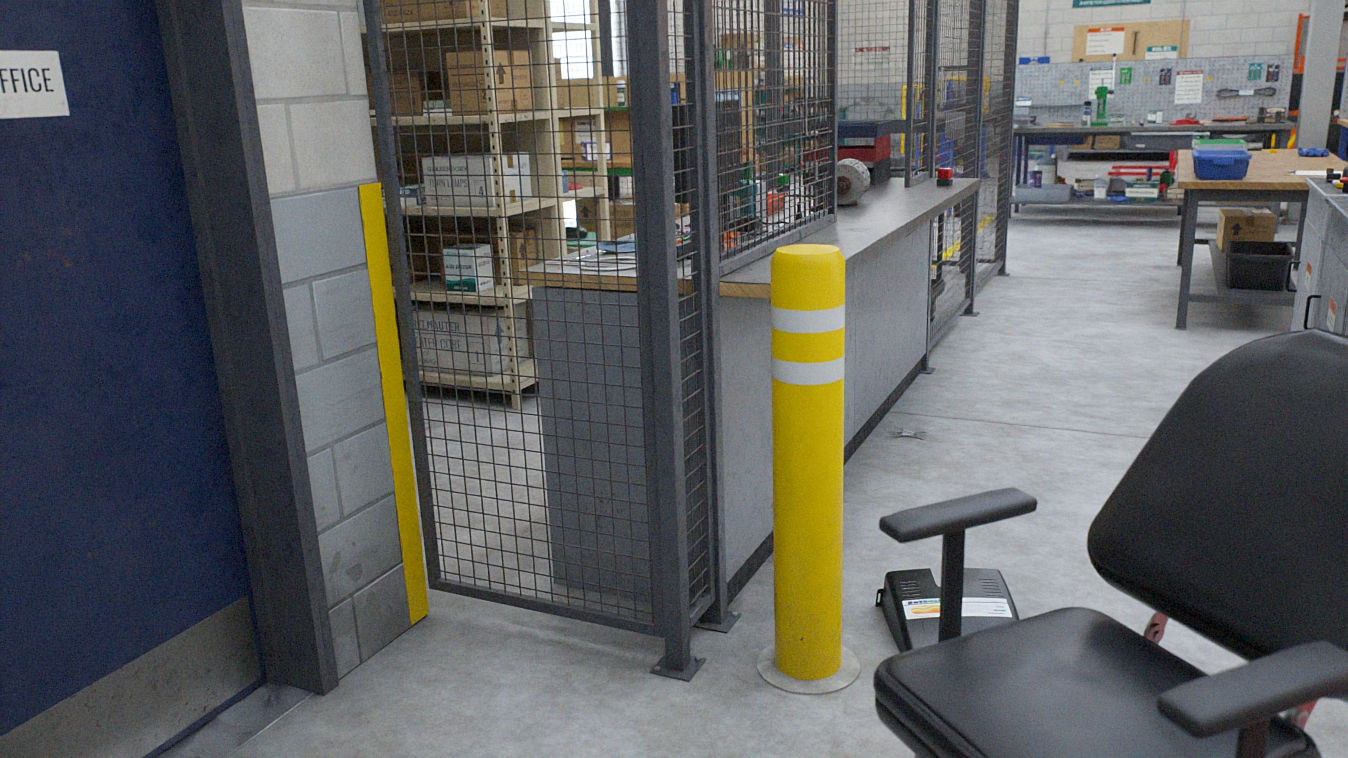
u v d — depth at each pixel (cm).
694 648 272.7
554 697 253.4
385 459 272.8
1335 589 148.8
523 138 492.7
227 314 236.4
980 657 170.6
